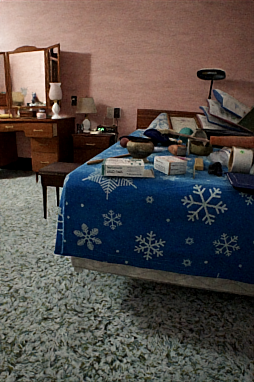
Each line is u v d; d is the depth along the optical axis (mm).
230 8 2068
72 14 2439
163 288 1277
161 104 2605
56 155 2611
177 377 822
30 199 2396
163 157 981
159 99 2589
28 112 2547
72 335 989
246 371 830
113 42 2465
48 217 2042
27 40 2664
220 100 1970
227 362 867
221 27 2156
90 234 981
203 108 2190
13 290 1223
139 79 2557
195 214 839
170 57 2390
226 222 821
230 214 807
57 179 1812
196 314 1102
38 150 2641
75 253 1031
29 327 1017
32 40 2651
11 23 2623
